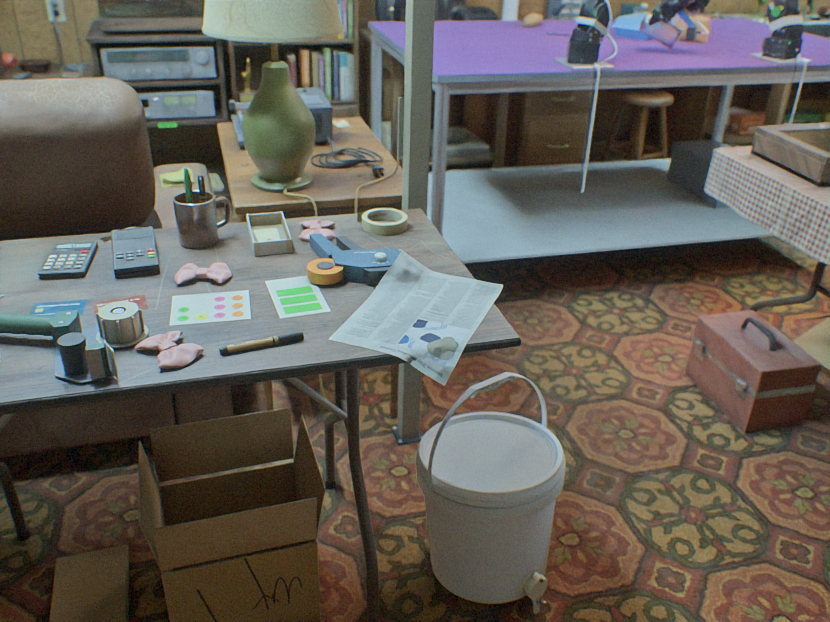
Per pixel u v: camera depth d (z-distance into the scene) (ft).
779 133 6.977
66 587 5.545
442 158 8.213
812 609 5.651
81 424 6.430
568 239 9.626
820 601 5.717
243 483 5.725
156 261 4.731
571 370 8.379
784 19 8.675
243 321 4.255
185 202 5.131
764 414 7.417
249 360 3.910
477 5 13.210
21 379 3.706
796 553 6.130
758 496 6.700
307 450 5.358
